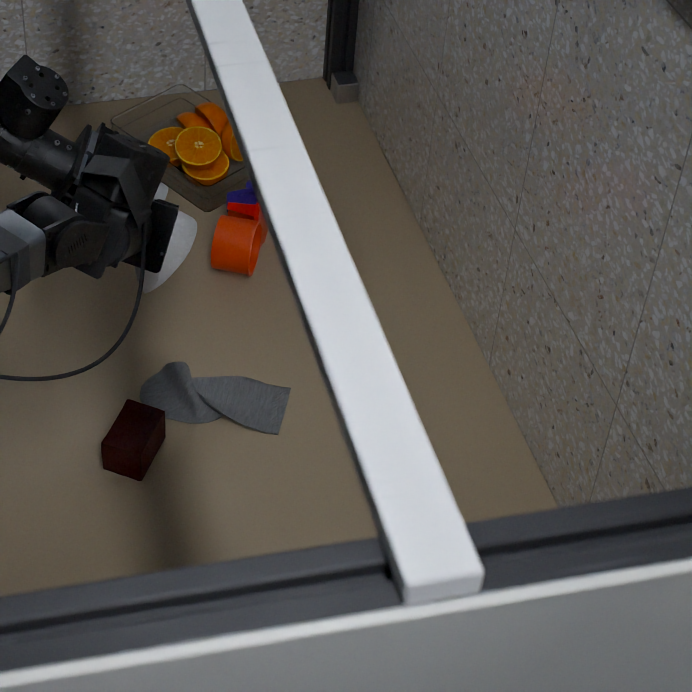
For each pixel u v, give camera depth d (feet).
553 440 5.298
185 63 7.384
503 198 5.512
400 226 6.622
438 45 6.057
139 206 4.520
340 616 2.010
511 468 5.472
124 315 6.156
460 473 5.453
